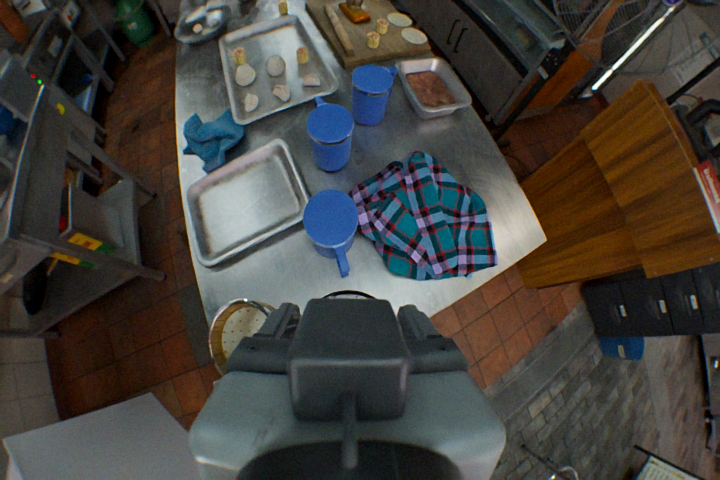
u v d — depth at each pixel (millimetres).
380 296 446
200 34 571
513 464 1101
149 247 1156
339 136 402
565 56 799
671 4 278
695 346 1545
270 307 398
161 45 1570
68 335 912
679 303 742
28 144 349
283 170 483
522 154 1669
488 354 1261
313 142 415
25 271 398
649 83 427
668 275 791
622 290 1093
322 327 66
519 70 1228
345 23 605
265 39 585
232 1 635
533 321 1343
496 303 1342
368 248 466
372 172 508
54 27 614
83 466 372
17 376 515
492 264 478
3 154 306
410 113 564
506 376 1240
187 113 493
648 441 1197
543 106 1578
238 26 595
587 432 1187
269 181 474
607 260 812
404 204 485
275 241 446
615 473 1107
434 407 63
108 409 646
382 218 463
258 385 67
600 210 787
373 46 575
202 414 52
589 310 1390
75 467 344
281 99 530
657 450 1175
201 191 447
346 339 61
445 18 1505
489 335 1289
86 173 1017
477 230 496
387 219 466
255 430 51
